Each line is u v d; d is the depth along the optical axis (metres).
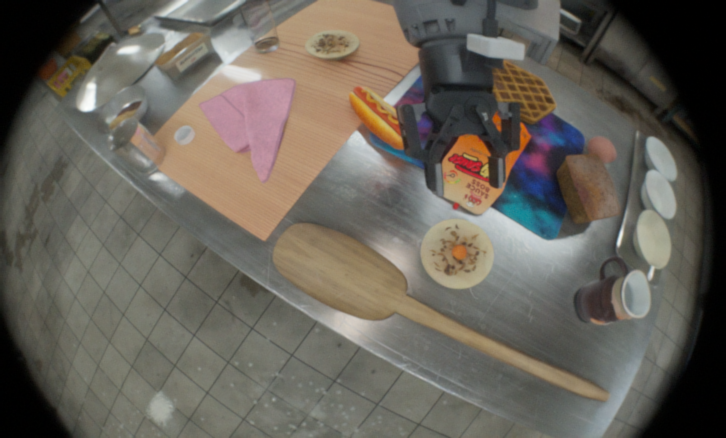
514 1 0.640
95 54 1.488
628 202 0.467
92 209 1.450
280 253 0.462
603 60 1.516
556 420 0.379
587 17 1.603
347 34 0.586
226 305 1.272
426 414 1.109
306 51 0.616
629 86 1.637
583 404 0.382
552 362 0.413
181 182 0.528
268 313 1.258
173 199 0.522
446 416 1.100
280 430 1.105
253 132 0.519
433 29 0.238
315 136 0.542
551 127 0.539
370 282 0.438
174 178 0.532
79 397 1.113
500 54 0.192
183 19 0.672
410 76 0.584
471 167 0.480
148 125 0.583
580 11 1.598
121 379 1.163
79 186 1.510
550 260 0.464
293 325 1.241
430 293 0.459
